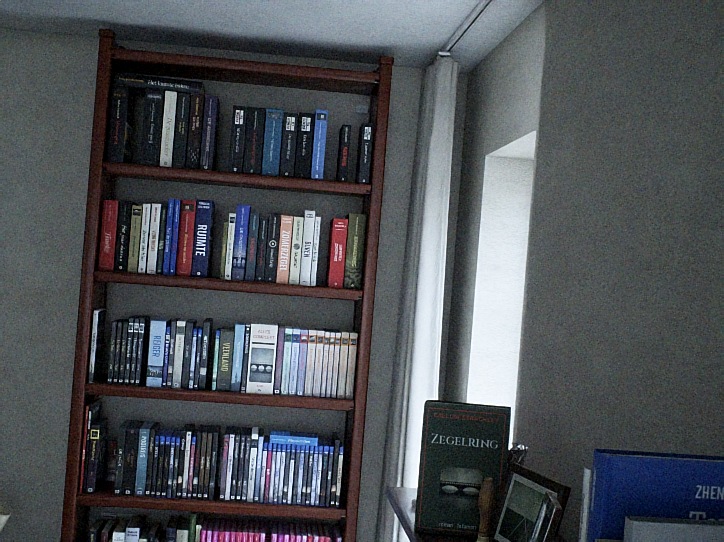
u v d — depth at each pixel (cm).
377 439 313.4
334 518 285.5
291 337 285.9
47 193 303.9
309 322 311.3
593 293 178.1
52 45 303.9
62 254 304.4
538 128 224.8
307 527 297.7
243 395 282.9
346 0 241.9
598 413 170.6
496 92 271.9
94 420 287.0
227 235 287.8
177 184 307.4
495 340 280.1
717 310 128.7
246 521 309.7
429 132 281.0
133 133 306.2
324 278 311.7
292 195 310.7
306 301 311.2
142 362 284.5
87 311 278.6
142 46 306.3
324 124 288.1
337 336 287.4
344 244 288.9
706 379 130.3
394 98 313.5
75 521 280.5
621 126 170.2
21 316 303.3
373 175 285.9
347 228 291.3
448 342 313.9
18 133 303.1
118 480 281.6
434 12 246.6
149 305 306.8
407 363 276.5
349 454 288.5
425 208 276.6
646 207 156.0
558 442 191.9
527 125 235.0
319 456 287.1
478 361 279.7
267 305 310.1
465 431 178.9
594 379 174.0
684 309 138.9
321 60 311.4
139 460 282.3
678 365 139.4
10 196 302.9
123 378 281.7
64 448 304.6
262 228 286.5
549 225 209.8
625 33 171.8
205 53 308.1
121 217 283.4
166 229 284.0
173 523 291.0
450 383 305.4
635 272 158.5
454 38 264.9
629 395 157.0
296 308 310.9
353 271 289.3
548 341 203.9
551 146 212.9
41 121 303.7
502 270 280.2
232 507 282.7
